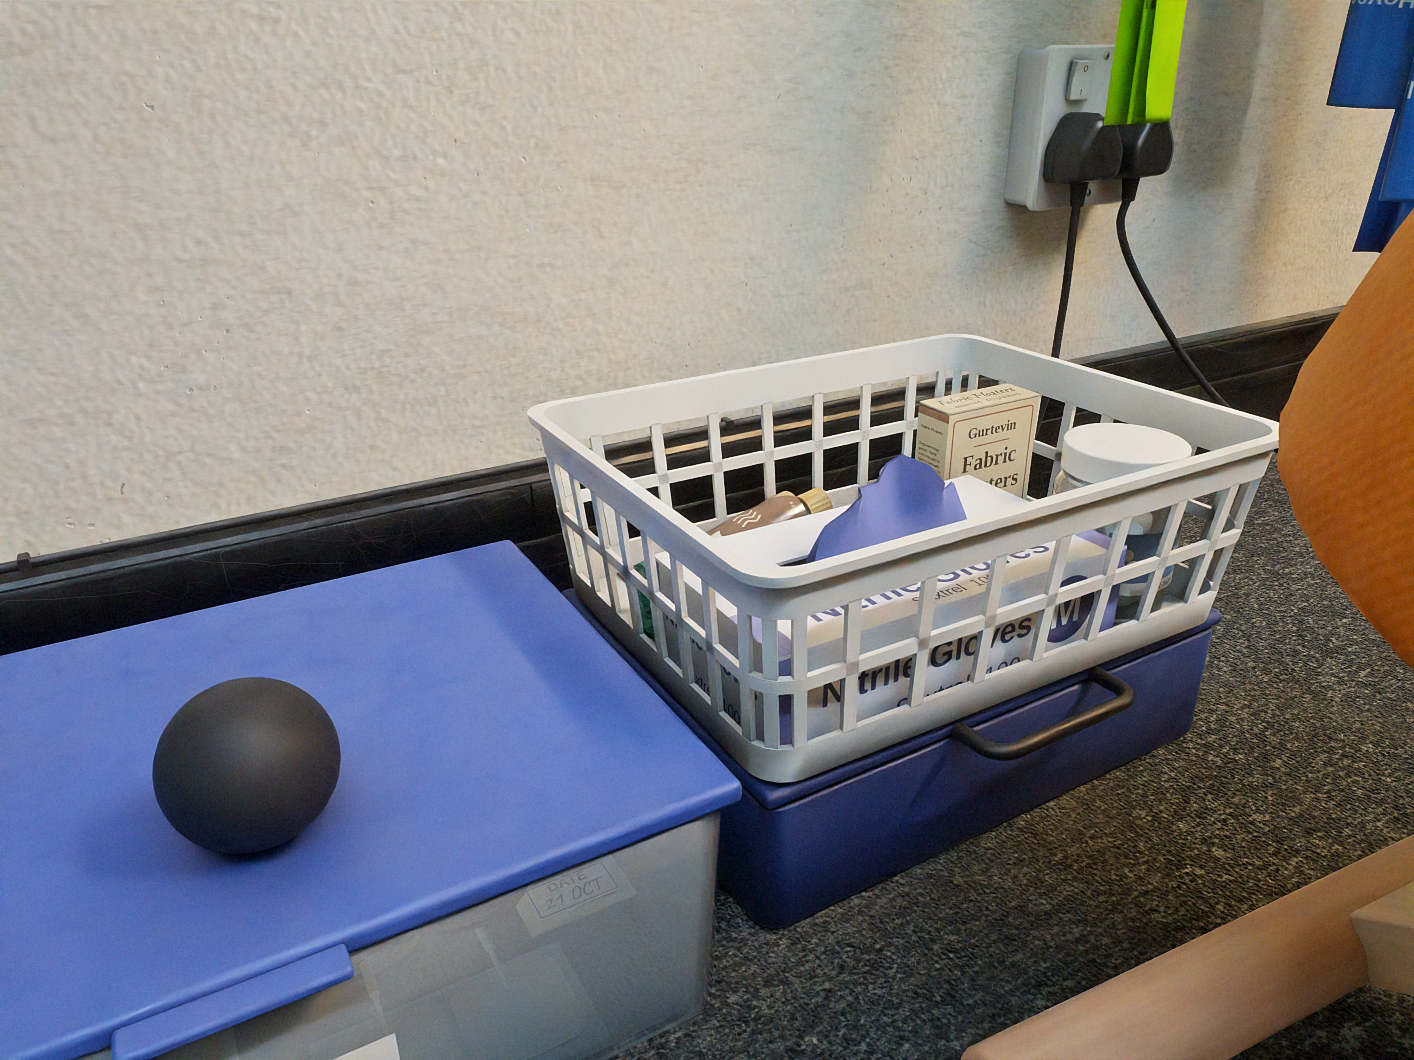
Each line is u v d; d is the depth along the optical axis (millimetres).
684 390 653
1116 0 839
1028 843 562
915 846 537
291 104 574
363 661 499
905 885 535
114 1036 311
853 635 443
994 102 814
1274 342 1067
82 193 541
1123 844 561
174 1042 310
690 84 685
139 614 603
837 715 477
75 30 515
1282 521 946
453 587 569
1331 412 258
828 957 493
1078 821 578
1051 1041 326
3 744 441
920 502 536
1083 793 600
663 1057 445
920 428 649
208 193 569
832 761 476
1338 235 1104
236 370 609
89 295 559
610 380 733
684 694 519
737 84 701
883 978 481
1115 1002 339
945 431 629
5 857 378
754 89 709
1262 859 549
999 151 834
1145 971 353
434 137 617
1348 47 853
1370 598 236
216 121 559
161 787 350
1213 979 348
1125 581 578
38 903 356
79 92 525
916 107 780
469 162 632
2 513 575
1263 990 349
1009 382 719
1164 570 582
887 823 517
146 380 587
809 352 812
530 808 398
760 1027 458
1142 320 995
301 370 627
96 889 362
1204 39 903
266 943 339
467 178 635
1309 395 275
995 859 552
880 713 491
